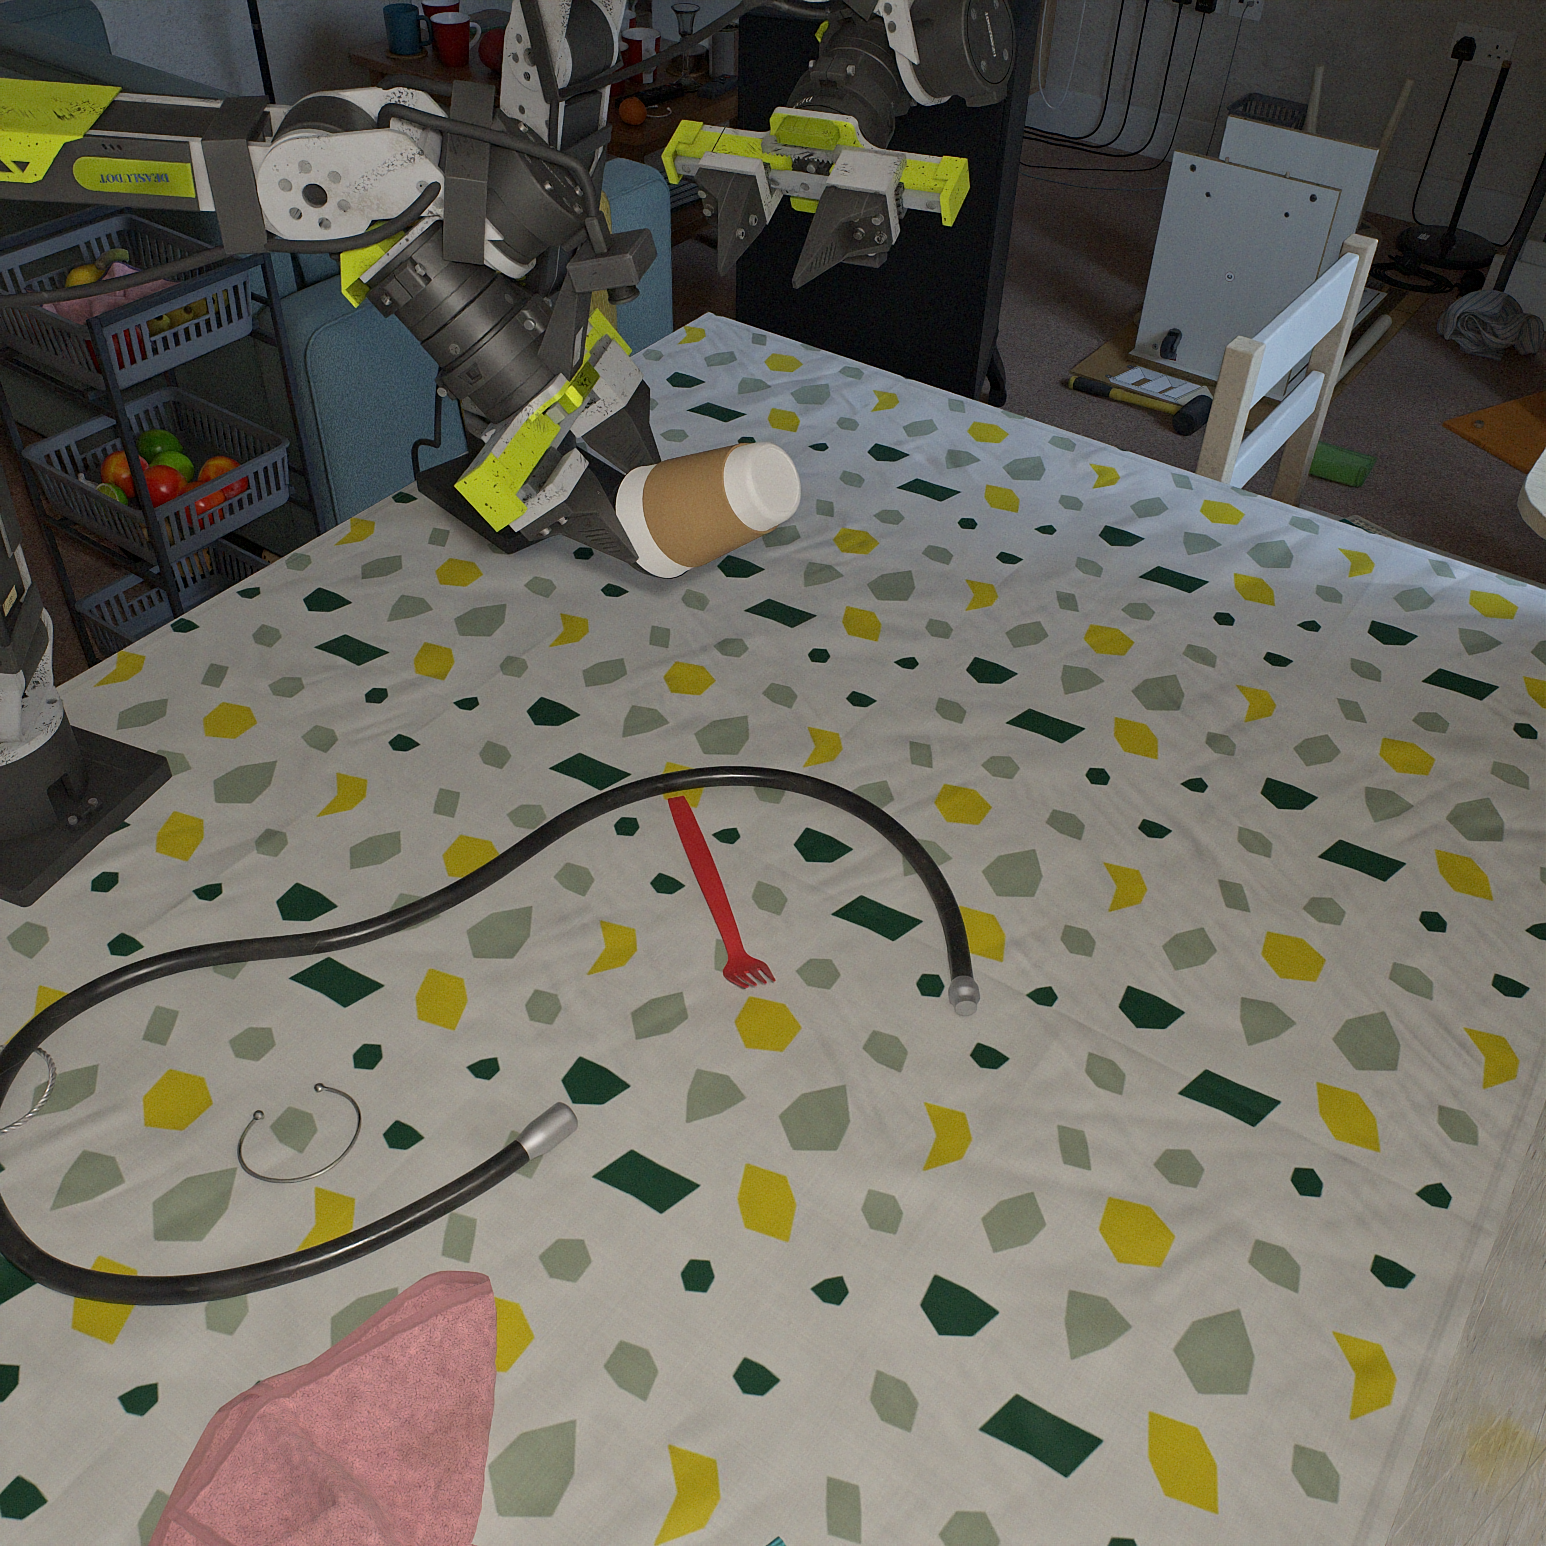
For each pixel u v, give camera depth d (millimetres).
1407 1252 794
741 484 784
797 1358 741
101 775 1024
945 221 866
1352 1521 689
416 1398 710
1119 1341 752
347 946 927
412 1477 682
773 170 895
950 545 1297
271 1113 840
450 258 750
